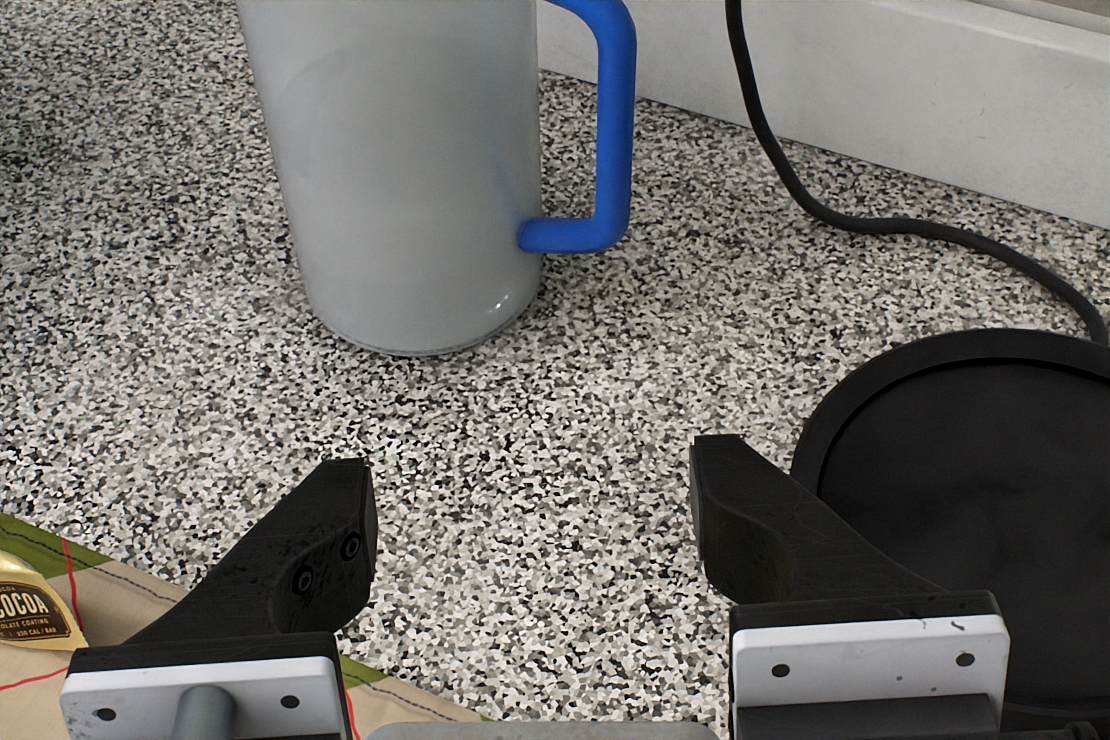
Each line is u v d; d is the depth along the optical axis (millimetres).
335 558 319
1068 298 738
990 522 648
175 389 731
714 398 715
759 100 750
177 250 788
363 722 618
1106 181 753
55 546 678
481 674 632
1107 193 757
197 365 740
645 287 760
